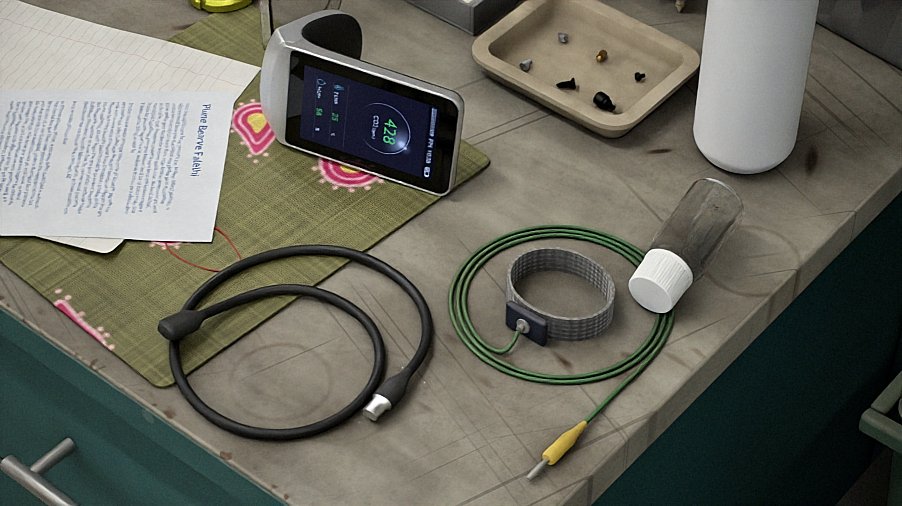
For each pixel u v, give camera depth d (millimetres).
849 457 1804
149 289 1235
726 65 1255
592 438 1154
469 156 1326
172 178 1307
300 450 1146
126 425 1236
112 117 1350
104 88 1373
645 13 1442
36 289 1235
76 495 1352
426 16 1438
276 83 1300
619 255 1263
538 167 1322
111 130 1341
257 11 1437
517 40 1407
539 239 1273
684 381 1188
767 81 1253
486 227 1280
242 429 1149
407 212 1287
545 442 1152
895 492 1310
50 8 1442
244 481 1139
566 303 1232
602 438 1154
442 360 1197
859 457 1832
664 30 1428
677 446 1421
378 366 1184
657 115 1361
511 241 1268
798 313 1499
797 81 1266
